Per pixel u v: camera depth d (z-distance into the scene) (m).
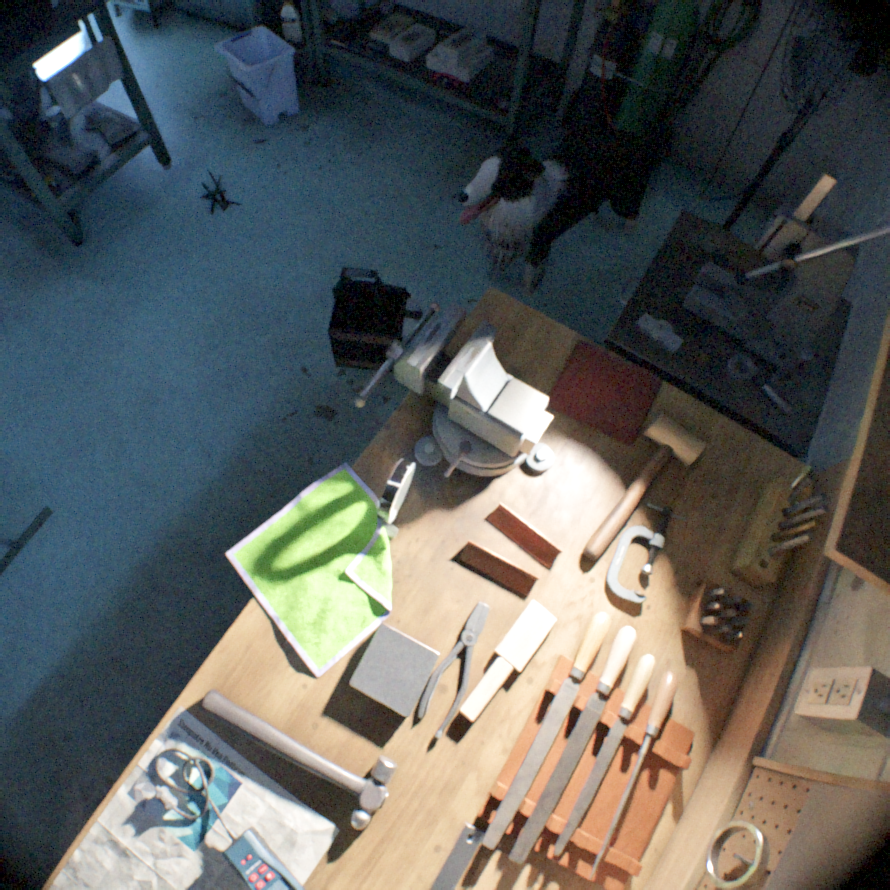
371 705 0.763
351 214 2.298
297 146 2.461
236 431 1.890
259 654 0.785
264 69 2.223
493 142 2.511
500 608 0.823
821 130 1.981
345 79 2.678
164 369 1.976
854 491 0.488
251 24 2.518
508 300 1.046
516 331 1.019
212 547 1.730
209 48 2.789
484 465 0.869
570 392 0.964
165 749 0.722
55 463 1.819
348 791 0.704
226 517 1.770
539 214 1.674
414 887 0.672
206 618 1.644
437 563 0.846
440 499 0.886
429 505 0.882
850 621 0.657
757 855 0.489
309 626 0.793
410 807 0.713
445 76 2.336
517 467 0.913
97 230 2.237
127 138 2.180
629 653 0.771
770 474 0.923
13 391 1.922
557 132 2.561
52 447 1.842
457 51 2.222
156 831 0.682
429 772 0.731
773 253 0.972
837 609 0.698
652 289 1.196
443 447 0.891
